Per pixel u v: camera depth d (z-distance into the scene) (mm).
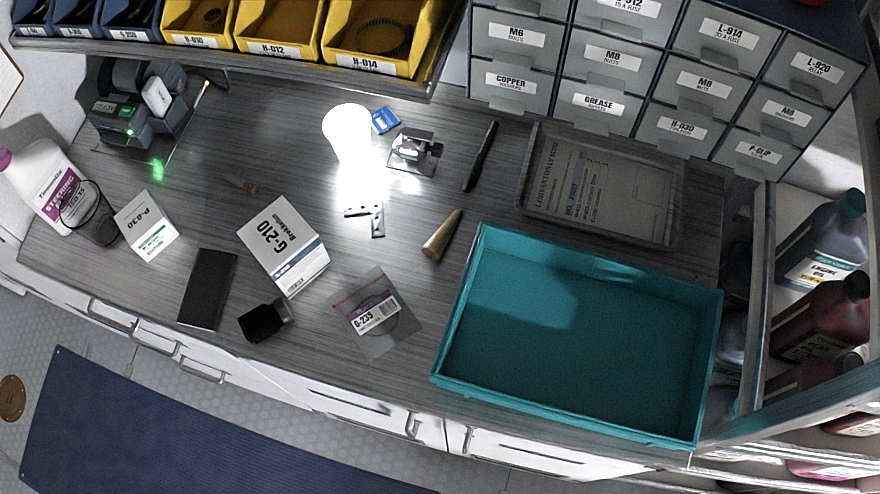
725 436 710
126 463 1576
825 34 438
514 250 858
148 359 1718
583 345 822
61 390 1660
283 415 1660
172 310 846
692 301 823
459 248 885
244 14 636
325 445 1628
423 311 847
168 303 850
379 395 800
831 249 685
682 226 861
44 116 879
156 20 648
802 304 692
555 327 832
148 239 841
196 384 1691
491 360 814
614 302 846
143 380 1690
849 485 1044
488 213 908
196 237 894
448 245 887
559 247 805
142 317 853
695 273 868
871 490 969
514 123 973
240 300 853
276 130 972
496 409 792
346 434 1642
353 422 1503
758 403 664
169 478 1566
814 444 727
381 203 910
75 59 916
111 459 1578
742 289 1019
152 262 877
